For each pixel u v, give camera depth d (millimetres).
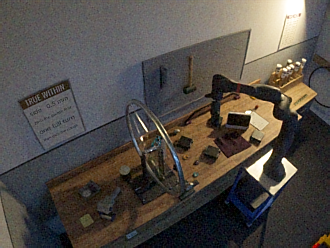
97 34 1211
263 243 2218
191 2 1408
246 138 2028
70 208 1594
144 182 1688
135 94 1655
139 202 1644
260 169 1940
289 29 2236
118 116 1693
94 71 1351
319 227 2263
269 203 2308
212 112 1727
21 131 1285
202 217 2462
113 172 1811
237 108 2281
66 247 2192
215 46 1774
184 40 1589
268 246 2189
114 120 1694
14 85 1094
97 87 1435
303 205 2478
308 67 3192
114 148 1882
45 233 1811
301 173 2781
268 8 1851
